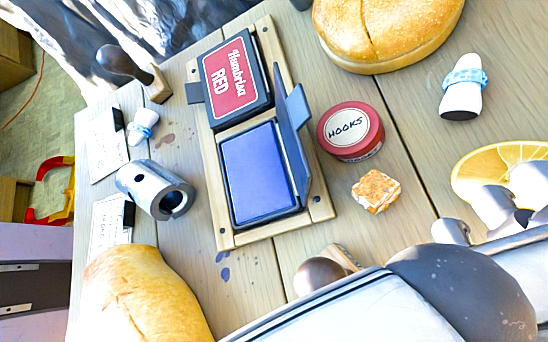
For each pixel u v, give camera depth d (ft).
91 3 1.711
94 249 1.296
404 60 0.884
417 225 0.800
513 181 0.325
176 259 1.110
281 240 0.953
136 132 1.285
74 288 1.294
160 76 1.352
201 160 1.184
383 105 0.924
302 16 1.147
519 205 0.667
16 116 7.287
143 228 1.220
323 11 0.916
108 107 1.531
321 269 0.625
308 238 0.916
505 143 0.711
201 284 1.037
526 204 0.657
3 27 7.271
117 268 0.975
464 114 0.774
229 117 1.094
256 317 0.924
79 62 1.964
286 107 0.766
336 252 0.809
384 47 0.831
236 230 1.033
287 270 0.919
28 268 2.131
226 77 1.150
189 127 1.257
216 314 0.984
